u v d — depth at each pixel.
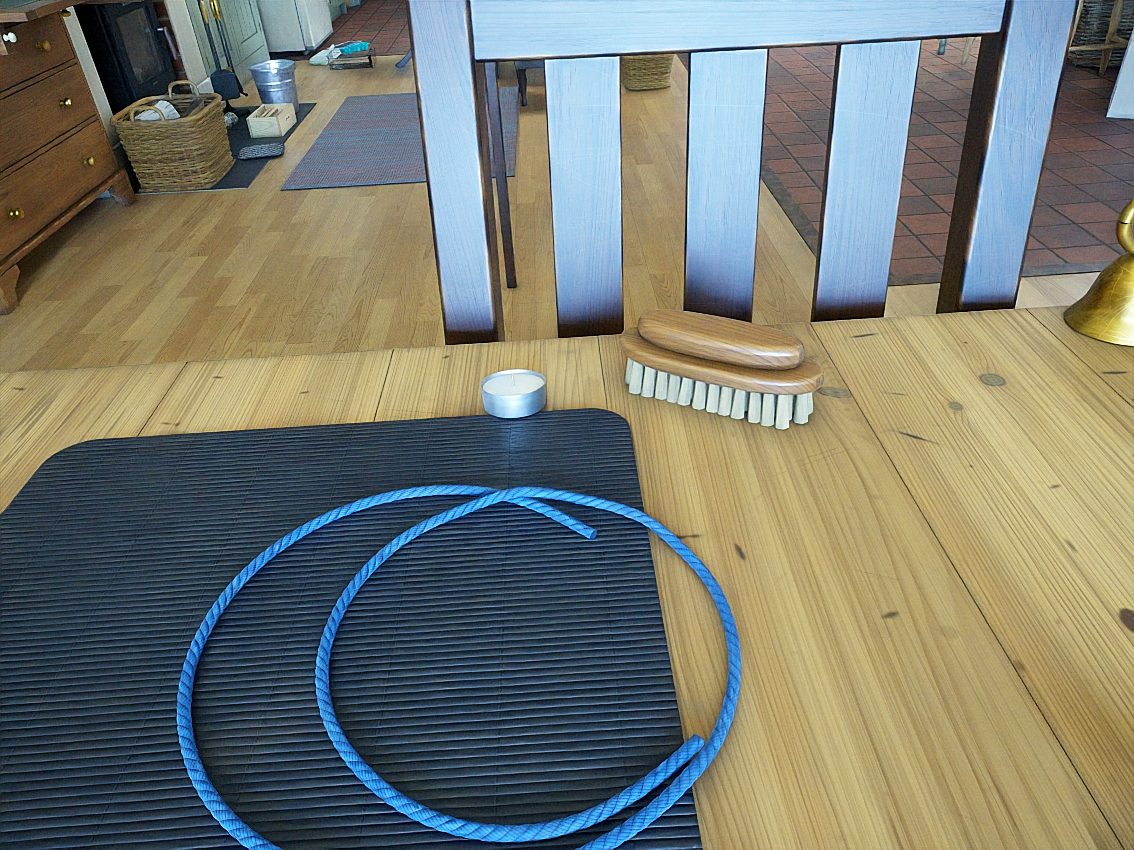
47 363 2.173
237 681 0.341
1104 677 0.327
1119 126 3.283
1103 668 0.330
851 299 0.628
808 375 0.457
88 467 0.470
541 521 0.412
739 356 0.461
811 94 3.950
